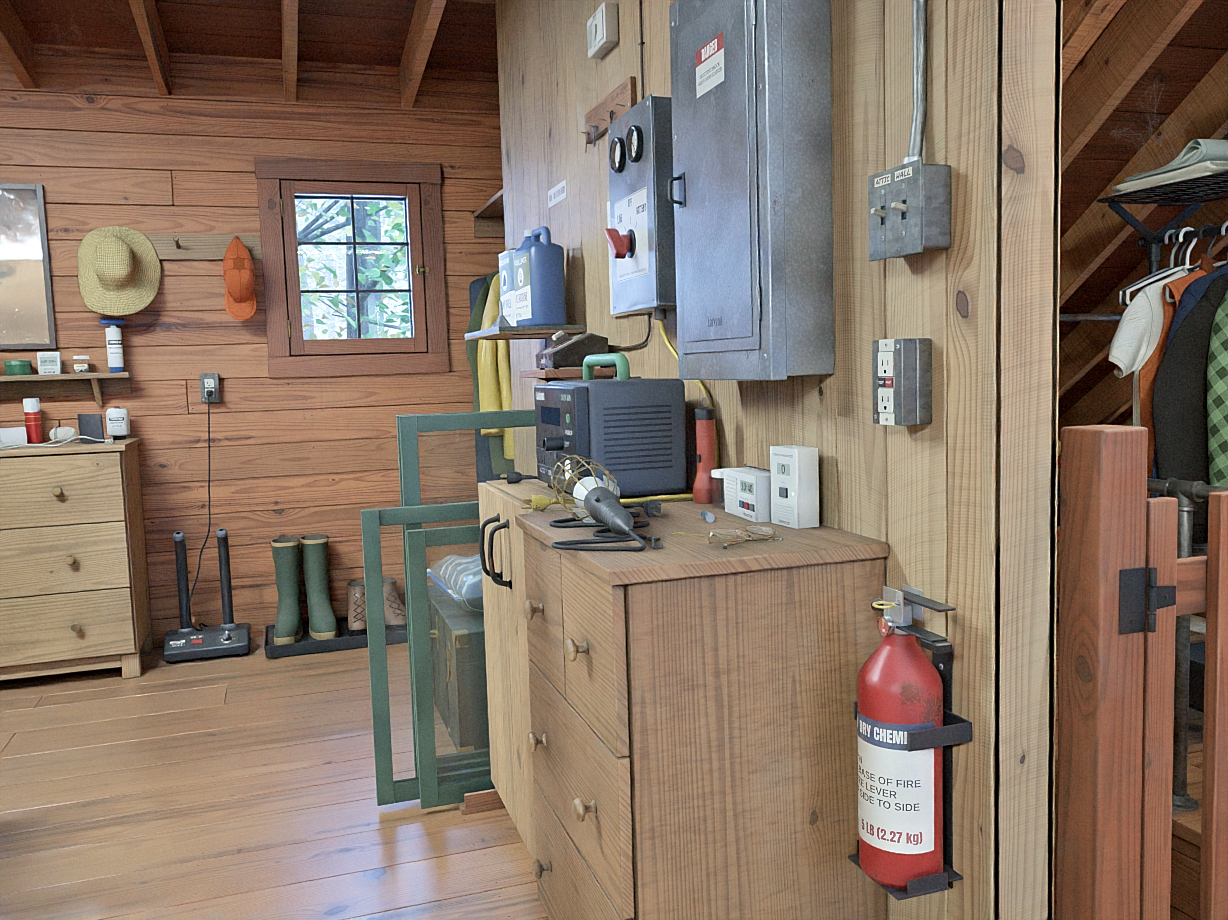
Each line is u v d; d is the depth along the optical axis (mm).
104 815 2501
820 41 1489
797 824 1422
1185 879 2275
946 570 1312
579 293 2811
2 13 3319
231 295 3937
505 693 2198
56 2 3454
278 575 4015
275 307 4072
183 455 4024
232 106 3981
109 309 3771
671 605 1334
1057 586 1328
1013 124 1182
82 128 3822
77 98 3809
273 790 2617
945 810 1335
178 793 2618
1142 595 1207
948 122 1251
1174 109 3053
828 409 1566
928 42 1278
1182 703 2337
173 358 3985
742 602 1367
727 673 1368
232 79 3973
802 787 1420
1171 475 2548
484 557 2143
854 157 1455
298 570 4051
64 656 3557
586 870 1518
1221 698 1264
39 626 3524
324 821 2424
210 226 3989
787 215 1494
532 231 2811
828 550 1390
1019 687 1250
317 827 2393
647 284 1984
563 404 1960
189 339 3997
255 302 3984
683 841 1367
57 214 3818
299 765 2779
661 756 1347
